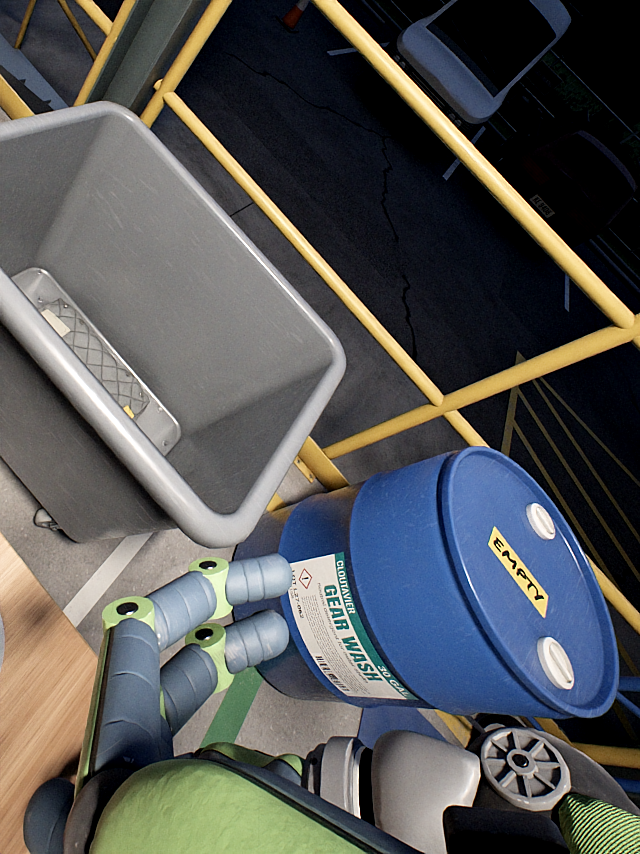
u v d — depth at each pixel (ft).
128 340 4.745
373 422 13.196
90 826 0.289
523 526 3.661
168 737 0.445
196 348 4.355
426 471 3.628
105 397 2.436
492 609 3.040
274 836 0.227
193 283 4.100
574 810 0.644
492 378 4.417
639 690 3.481
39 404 2.975
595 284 3.694
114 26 5.075
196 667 0.520
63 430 2.948
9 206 3.686
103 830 0.275
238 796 0.248
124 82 5.358
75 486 3.246
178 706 0.487
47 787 0.476
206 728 4.028
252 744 4.146
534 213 3.752
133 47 5.122
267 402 3.832
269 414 3.545
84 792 0.308
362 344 14.826
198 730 3.991
